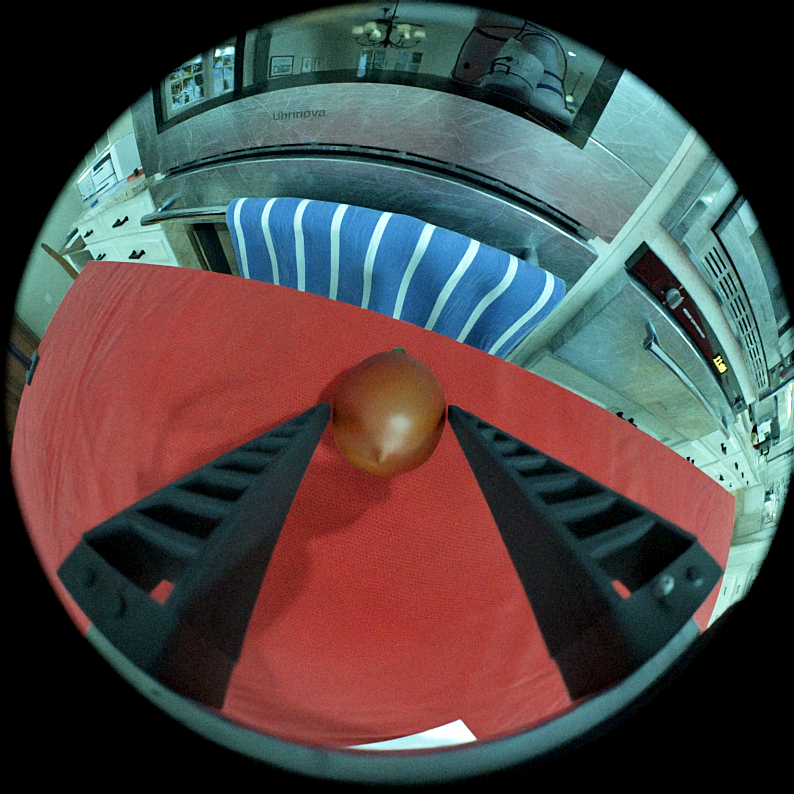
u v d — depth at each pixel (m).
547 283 0.228
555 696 0.088
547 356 0.462
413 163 0.234
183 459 0.135
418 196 0.239
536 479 0.055
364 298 0.315
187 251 0.368
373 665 0.106
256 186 0.240
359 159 0.210
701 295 0.183
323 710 0.078
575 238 0.220
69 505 0.074
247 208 0.213
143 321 0.162
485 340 0.326
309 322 0.187
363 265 0.257
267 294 0.191
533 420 0.188
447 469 0.165
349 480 0.153
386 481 0.156
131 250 0.422
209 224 0.303
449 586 0.136
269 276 0.322
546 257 0.258
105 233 0.315
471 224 0.256
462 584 0.138
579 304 0.348
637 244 0.204
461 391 0.186
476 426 0.100
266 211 0.217
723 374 0.232
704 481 0.214
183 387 0.152
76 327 0.136
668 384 0.342
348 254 0.258
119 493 0.108
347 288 0.307
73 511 0.075
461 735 0.069
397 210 0.263
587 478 0.052
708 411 0.257
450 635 0.122
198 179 0.210
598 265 0.270
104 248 0.382
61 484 0.076
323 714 0.076
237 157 0.222
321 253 0.268
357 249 0.245
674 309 0.228
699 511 0.190
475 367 0.196
